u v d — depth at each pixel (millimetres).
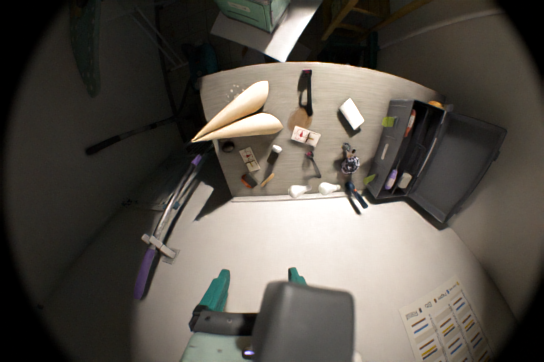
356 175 486
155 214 486
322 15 556
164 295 207
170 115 964
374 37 446
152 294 198
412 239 295
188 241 374
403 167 357
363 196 519
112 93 368
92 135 304
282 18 264
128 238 344
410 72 364
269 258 329
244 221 455
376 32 420
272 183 516
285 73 285
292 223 435
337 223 414
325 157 440
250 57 792
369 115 339
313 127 377
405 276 211
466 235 189
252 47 349
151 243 251
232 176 496
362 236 353
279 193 549
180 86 889
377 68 583
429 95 254
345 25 459
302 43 726
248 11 186
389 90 281
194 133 1195
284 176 494
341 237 364
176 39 606
